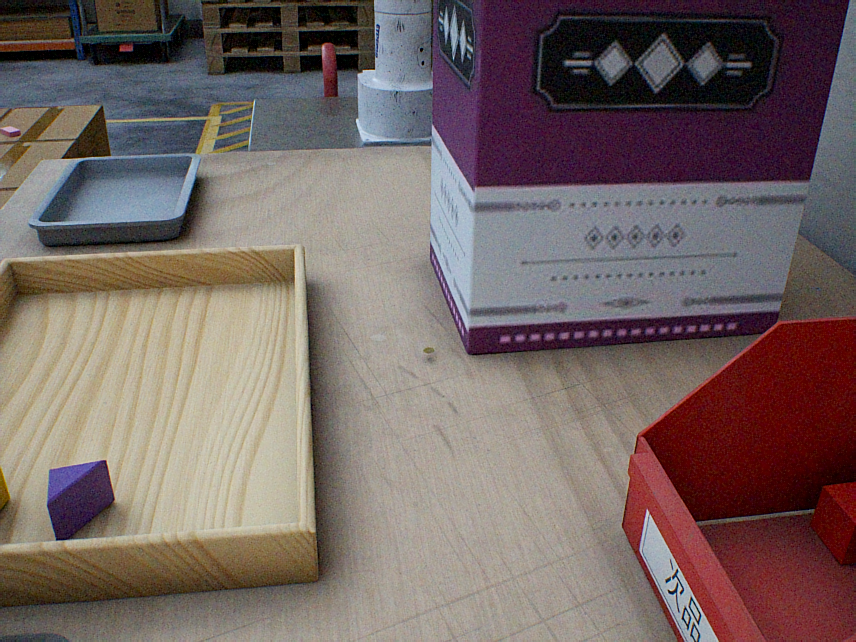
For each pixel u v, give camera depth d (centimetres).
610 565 42.4
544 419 53.6
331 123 128.2
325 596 40.4
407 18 113.5
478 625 39.0
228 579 40.3
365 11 492.2
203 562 39.5
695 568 33.5
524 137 53.2
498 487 47.7
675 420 41.1
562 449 50.9
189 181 84.9
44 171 95.0
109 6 509.7
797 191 58.3
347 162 98.7
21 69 508.1
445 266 66.7
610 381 57.7
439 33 63.0
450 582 41.3
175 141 376.2
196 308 65.3
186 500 45.7
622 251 58.3
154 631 38.3
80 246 76.5
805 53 53.5
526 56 50.8
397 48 115.4
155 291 67.8
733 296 61.7
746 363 40.0
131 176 92.1
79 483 42.7
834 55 53.9
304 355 53.4
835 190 79.3
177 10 589.6
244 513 44.9
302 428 46.5
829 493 42.4
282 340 61.2
